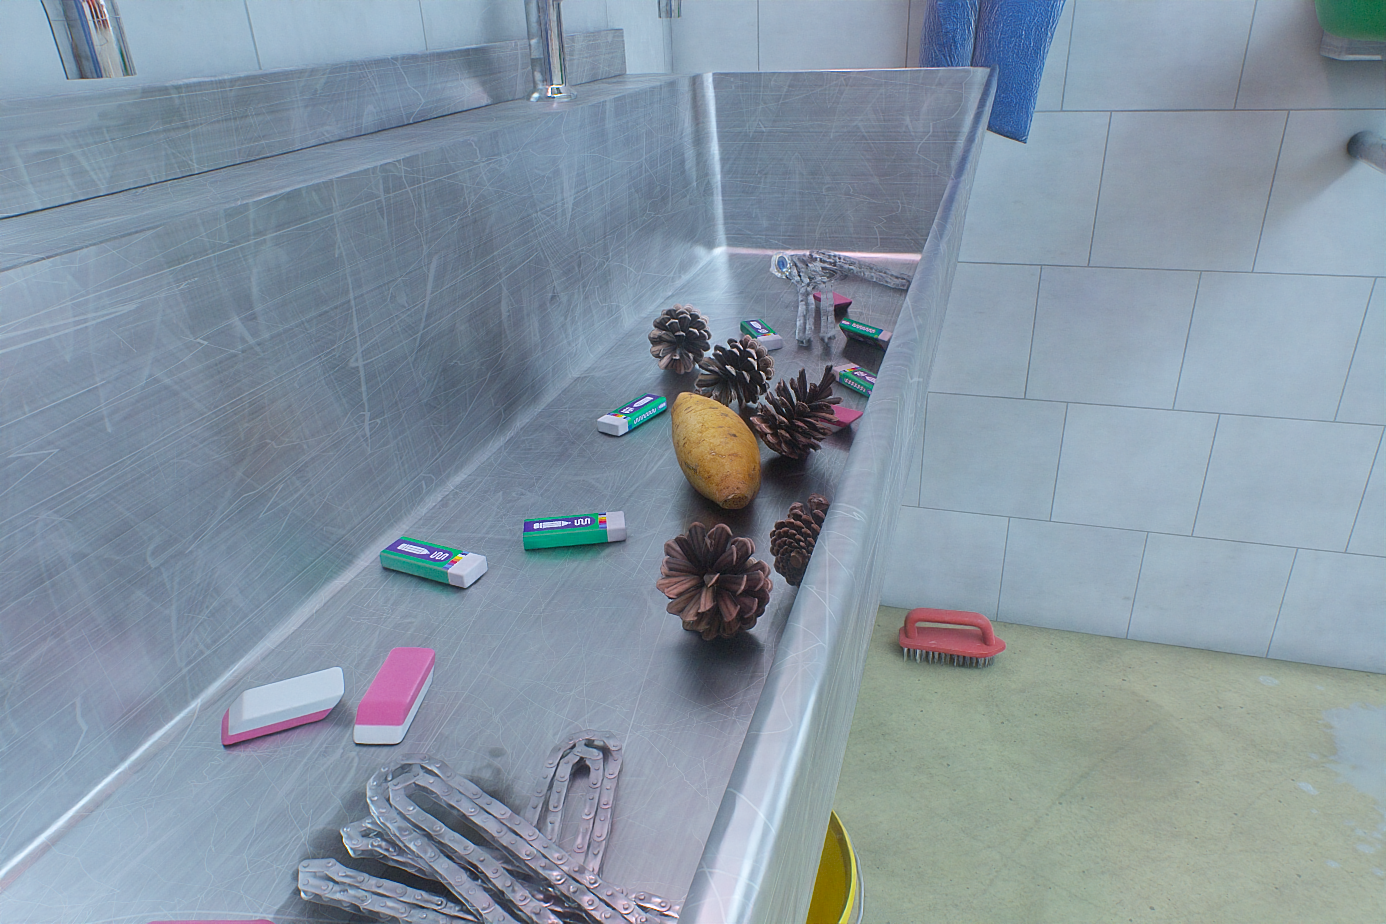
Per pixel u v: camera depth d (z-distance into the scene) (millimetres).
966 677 1457
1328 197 1178
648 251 979
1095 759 1294
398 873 353
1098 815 1207
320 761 408
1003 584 1547
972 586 1566
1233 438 1339
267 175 538
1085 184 1252
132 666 412
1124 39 1168
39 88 471
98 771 397
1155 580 1467
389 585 530
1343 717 1348
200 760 411
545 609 503
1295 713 1359
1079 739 1329
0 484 357
